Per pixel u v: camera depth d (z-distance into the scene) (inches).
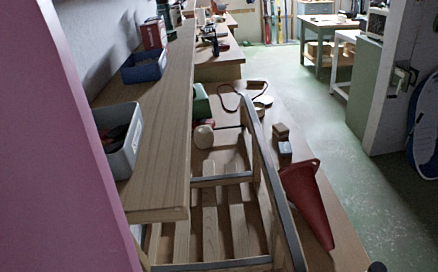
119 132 13.28
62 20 15.25
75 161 4.75
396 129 72.33
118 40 26.50
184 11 53.47
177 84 19.78
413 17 52.56
